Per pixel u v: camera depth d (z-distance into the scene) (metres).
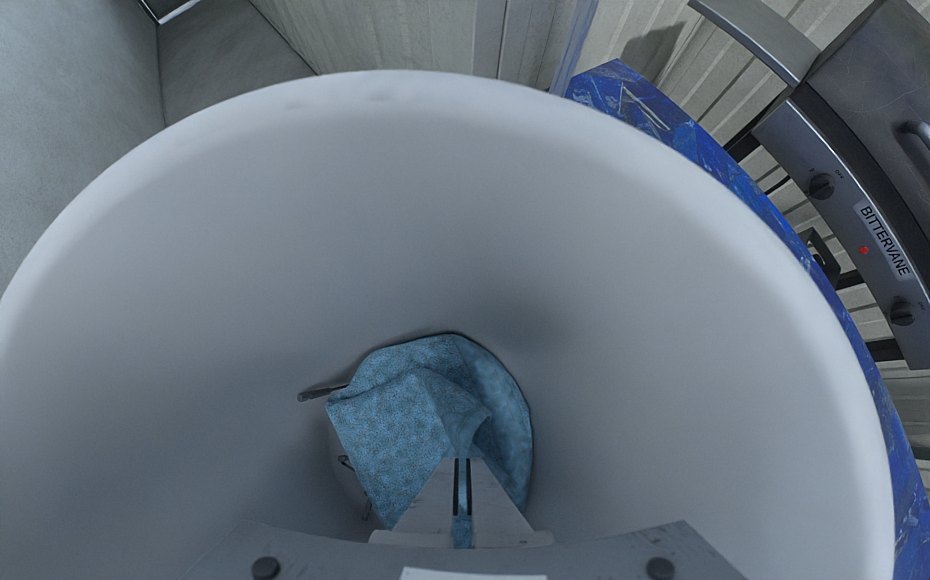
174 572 0.081
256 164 0.063
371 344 0.267
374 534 0.069
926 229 0.204
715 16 0.361
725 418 0.066
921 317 0.233
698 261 0.053
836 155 0.297
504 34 0.379
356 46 0.752
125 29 1.276
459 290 0.148
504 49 0.406
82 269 0.053
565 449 0.195
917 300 0.236
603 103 0.423
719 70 0.789
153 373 0.091
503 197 0.071
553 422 0.214
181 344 0.099
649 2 0.501
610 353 0.107
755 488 0.056
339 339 0.211
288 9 1.087
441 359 0.242
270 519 0.156
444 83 0.052
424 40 0.476
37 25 0.471
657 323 0.075
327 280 0.131
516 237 0.085
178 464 0.107
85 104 0.715
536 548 0.053
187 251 0.076
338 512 0.222
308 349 0.189
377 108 0.055
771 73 0.635
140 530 0.077
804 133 0.330
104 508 0.066
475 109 0.053
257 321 0.129
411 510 0.085
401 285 0.152
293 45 1.491
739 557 0.056
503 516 0.081
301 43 1.292
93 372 0.066
